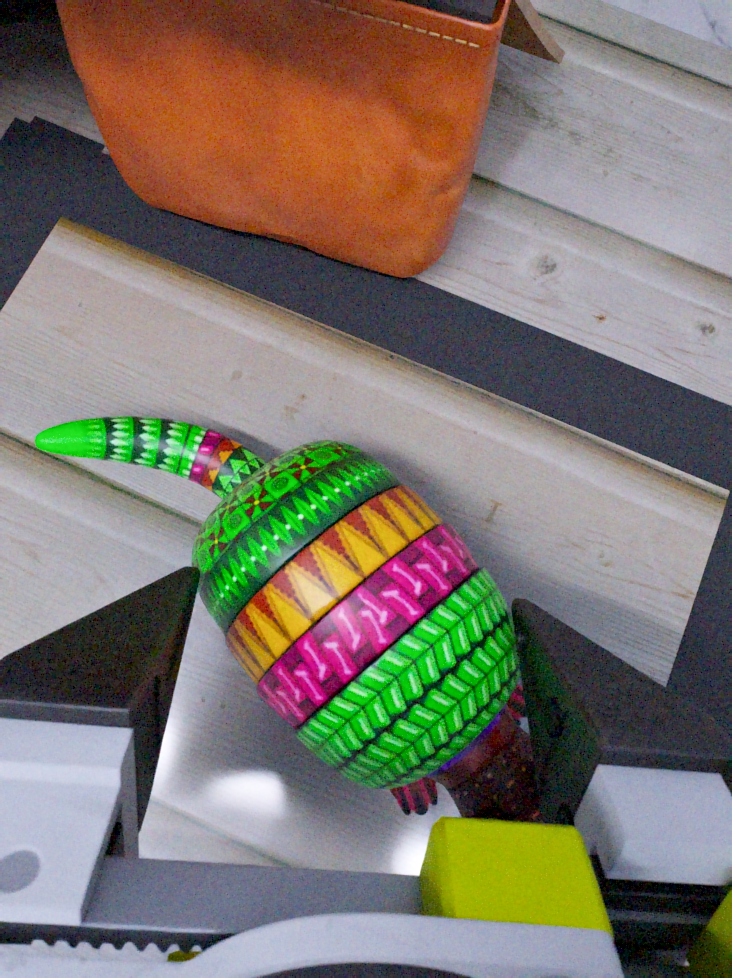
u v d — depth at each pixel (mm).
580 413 255
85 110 278
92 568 237
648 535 246
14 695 112
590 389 258
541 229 272
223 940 97
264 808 222
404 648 153
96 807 105
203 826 220
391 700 153
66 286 260
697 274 270
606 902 116
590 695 134
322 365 257
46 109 277
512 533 245
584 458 252
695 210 277
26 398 250
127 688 117
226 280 263
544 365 259
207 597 175
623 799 115
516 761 167
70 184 270
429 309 263
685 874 113
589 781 124
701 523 248
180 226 267
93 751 109
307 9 173
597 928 90
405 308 263
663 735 123
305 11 174
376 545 159
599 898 94
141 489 244
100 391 252
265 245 267
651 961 128
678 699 137
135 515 242
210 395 253
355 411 253
